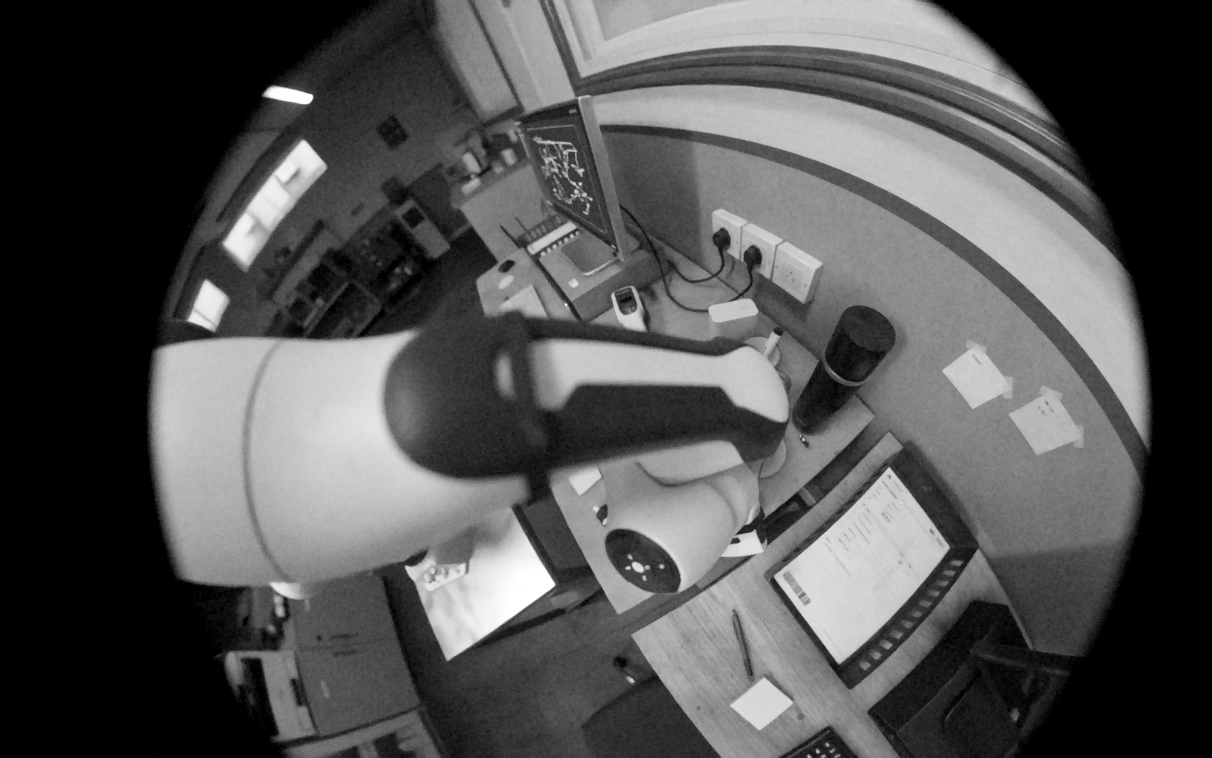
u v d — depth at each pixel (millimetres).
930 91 88
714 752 449
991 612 209
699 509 216
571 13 284
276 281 1799
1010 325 165
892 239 256
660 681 588
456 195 1407
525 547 493
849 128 195
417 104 1640
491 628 433
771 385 181
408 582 1283
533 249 973
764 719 291
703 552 196
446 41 860
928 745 139
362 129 1436
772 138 291
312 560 52
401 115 1626
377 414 64
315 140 1104
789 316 561
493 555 498
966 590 283
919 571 329
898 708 210
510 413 77
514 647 1044
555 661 992
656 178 605
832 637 331
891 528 375
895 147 169
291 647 493
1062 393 124
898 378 381
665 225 746
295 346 59
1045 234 83
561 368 94
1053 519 155
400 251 2530
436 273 2930
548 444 83
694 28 199
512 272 942
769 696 309
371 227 2428
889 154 181
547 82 569
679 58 257
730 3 154
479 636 429
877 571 354
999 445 234
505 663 1012
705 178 474
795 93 206
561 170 457
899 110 127
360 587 1071
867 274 327
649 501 209
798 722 279
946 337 260
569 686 931
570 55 391
